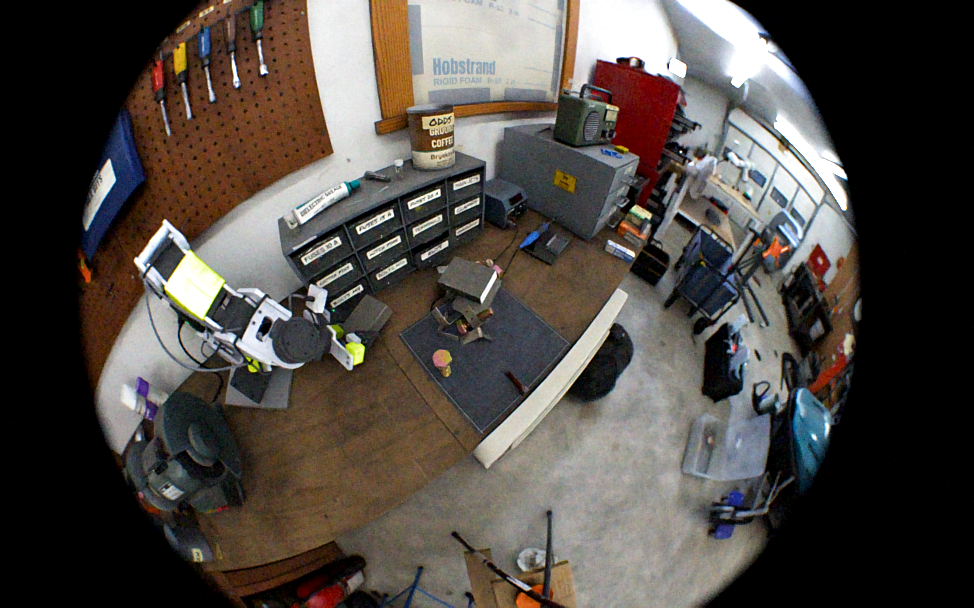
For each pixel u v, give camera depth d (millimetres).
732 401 955
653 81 526
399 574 554
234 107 183
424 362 425
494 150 737
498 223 674
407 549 670
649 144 738
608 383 1036
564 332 464
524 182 714
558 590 283
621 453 955
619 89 675
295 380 385
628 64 597
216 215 271
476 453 334
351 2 180
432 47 374
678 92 471
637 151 807
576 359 412
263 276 447
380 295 527
